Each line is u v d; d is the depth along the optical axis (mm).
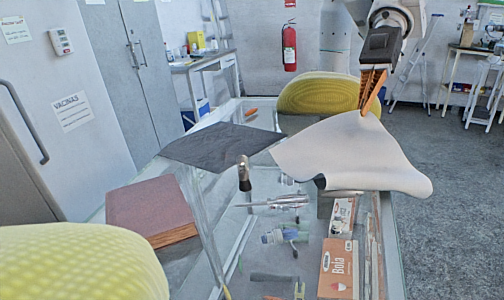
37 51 895
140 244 168
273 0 3397
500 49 2822
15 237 113
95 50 1349
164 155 669
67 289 95
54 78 988
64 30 966
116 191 491
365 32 661
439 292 1507
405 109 3983
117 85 1554
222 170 600
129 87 1655
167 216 430
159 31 1830
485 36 3135
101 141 1290
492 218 2006
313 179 560
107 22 1383
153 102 1912
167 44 2535
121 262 121
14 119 865
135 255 136
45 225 139
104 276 107
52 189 1064
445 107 3643
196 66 2209
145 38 1708
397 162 604
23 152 925
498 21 3164
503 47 2812
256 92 4275
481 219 1995
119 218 429
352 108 787
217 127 805
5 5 743
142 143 1865
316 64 3894
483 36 3316
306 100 795
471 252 1737
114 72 1512
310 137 597
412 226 1931
